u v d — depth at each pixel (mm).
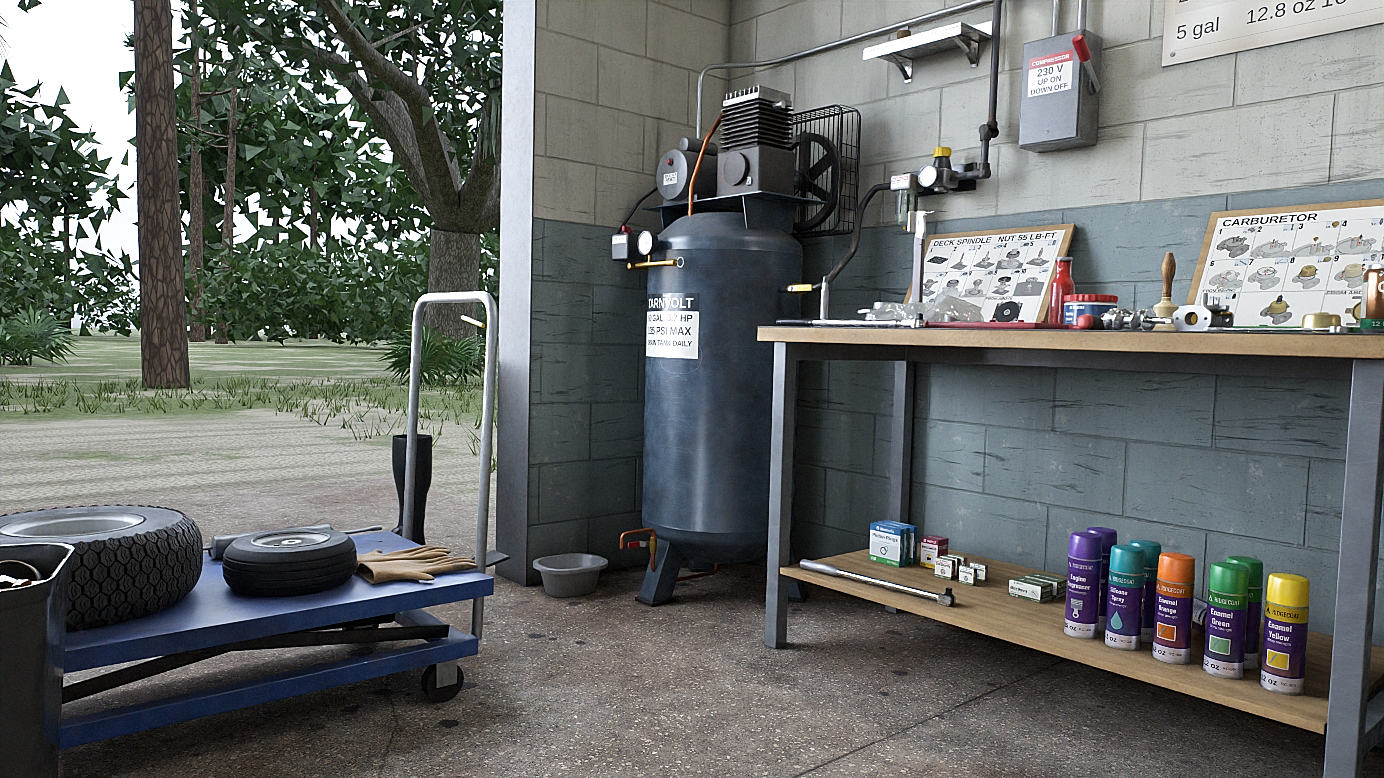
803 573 2394
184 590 1806
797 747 1877
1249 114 2114
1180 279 2236
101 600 1645
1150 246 2288
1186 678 1702
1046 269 2407
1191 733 1997
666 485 2844
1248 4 2106
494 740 1872
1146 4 2284
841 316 3054
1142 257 2304
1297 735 2001
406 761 1771
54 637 1280
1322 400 2015
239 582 1876
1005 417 2602
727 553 2838
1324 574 2019
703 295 2753
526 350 2973
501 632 2546
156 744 1814
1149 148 2286
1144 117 2293
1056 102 2358
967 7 2649
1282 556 2080
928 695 2173
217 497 4429
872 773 1772
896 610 2820
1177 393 2246
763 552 2916
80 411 8636
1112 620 1867
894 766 1804
